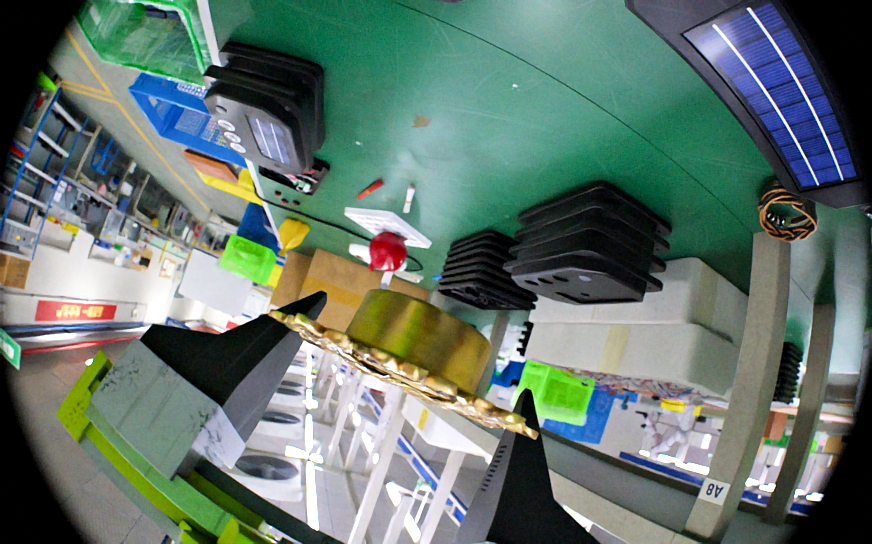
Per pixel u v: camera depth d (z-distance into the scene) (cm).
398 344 10.3
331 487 480.1
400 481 605.5
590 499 41.6
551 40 23.3
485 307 81.8
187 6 65.7
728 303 47.2
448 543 410.6
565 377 404.6
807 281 35.8
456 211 62.4
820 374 35.3
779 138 11.3
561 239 42.8
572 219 42.0
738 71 9.8
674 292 47.1
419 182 55.9
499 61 27.4
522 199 50.2
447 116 37.5
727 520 25.3
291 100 32.9
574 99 28.5
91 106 264.6
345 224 93.5
